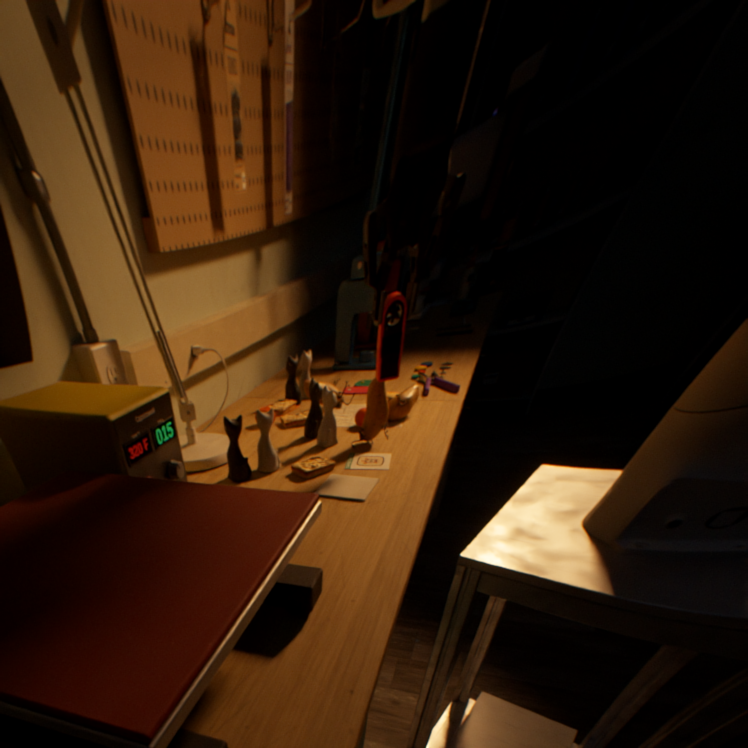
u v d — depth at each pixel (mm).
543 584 629
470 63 663
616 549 654
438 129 667
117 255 856
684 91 3029
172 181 932
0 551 455
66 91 713
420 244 727
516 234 3287
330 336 1962
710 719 615
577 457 2928
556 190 3156
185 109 960
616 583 602
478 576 682
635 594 582
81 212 793
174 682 301
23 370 714
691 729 634
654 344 3420
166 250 926
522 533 714
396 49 1224
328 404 932
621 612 592
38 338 731
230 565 406
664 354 3438
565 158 3157
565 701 1515
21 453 644
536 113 3043
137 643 334
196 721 450
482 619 1141
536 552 672
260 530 450
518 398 3541
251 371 1394
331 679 479
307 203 1481
